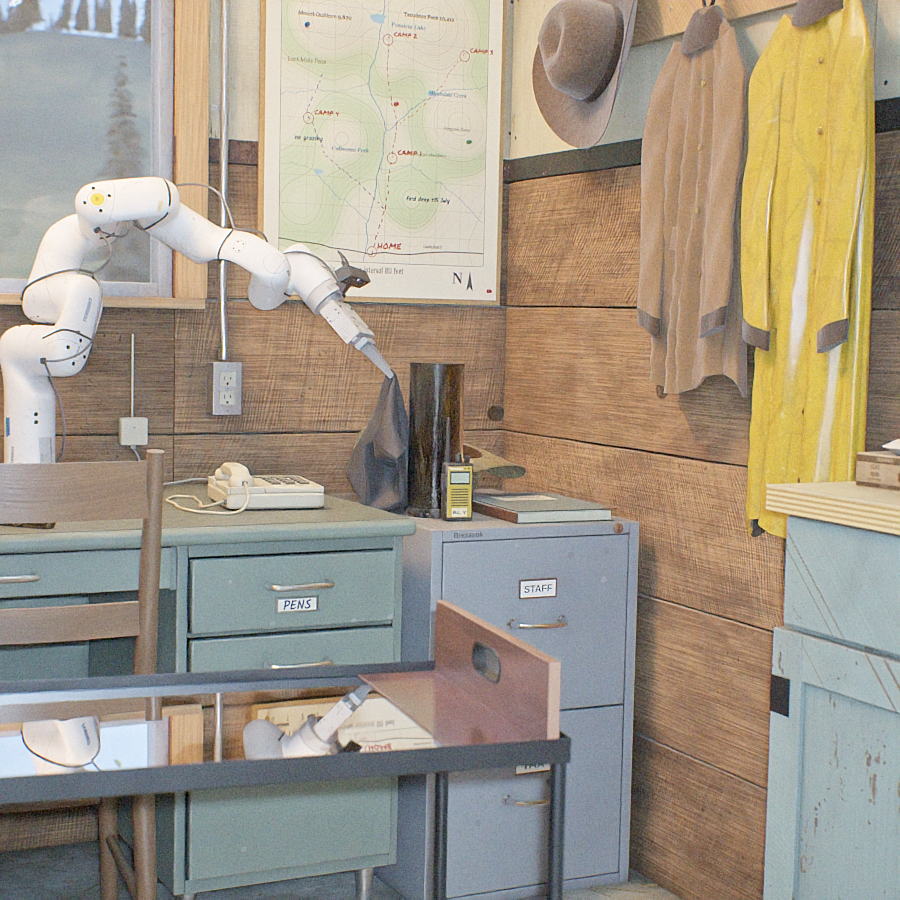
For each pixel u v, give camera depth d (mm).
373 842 2940
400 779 3123
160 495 2419
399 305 3624
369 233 3567
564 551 3109
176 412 3417
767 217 2711
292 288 3245
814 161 2620
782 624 2853
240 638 2794
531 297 3633
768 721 2893
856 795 2019
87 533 2650
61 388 3305
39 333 3063
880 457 2100
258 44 3428
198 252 3194
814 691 2088
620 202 3298
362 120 3538
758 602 2913
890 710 1962
